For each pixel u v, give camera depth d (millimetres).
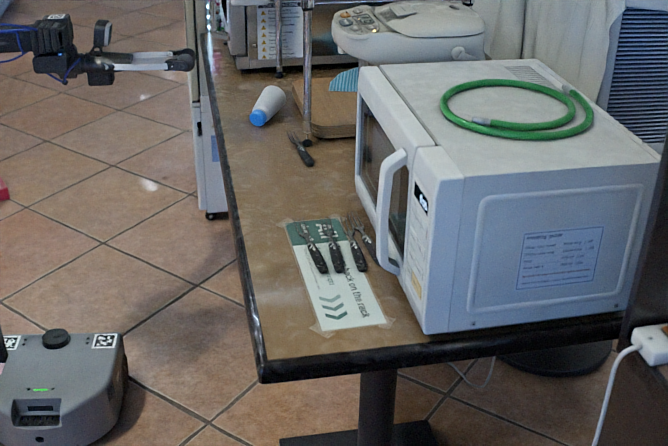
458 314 1156
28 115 3829
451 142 1136
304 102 1727
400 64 1435
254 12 2101
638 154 1113
